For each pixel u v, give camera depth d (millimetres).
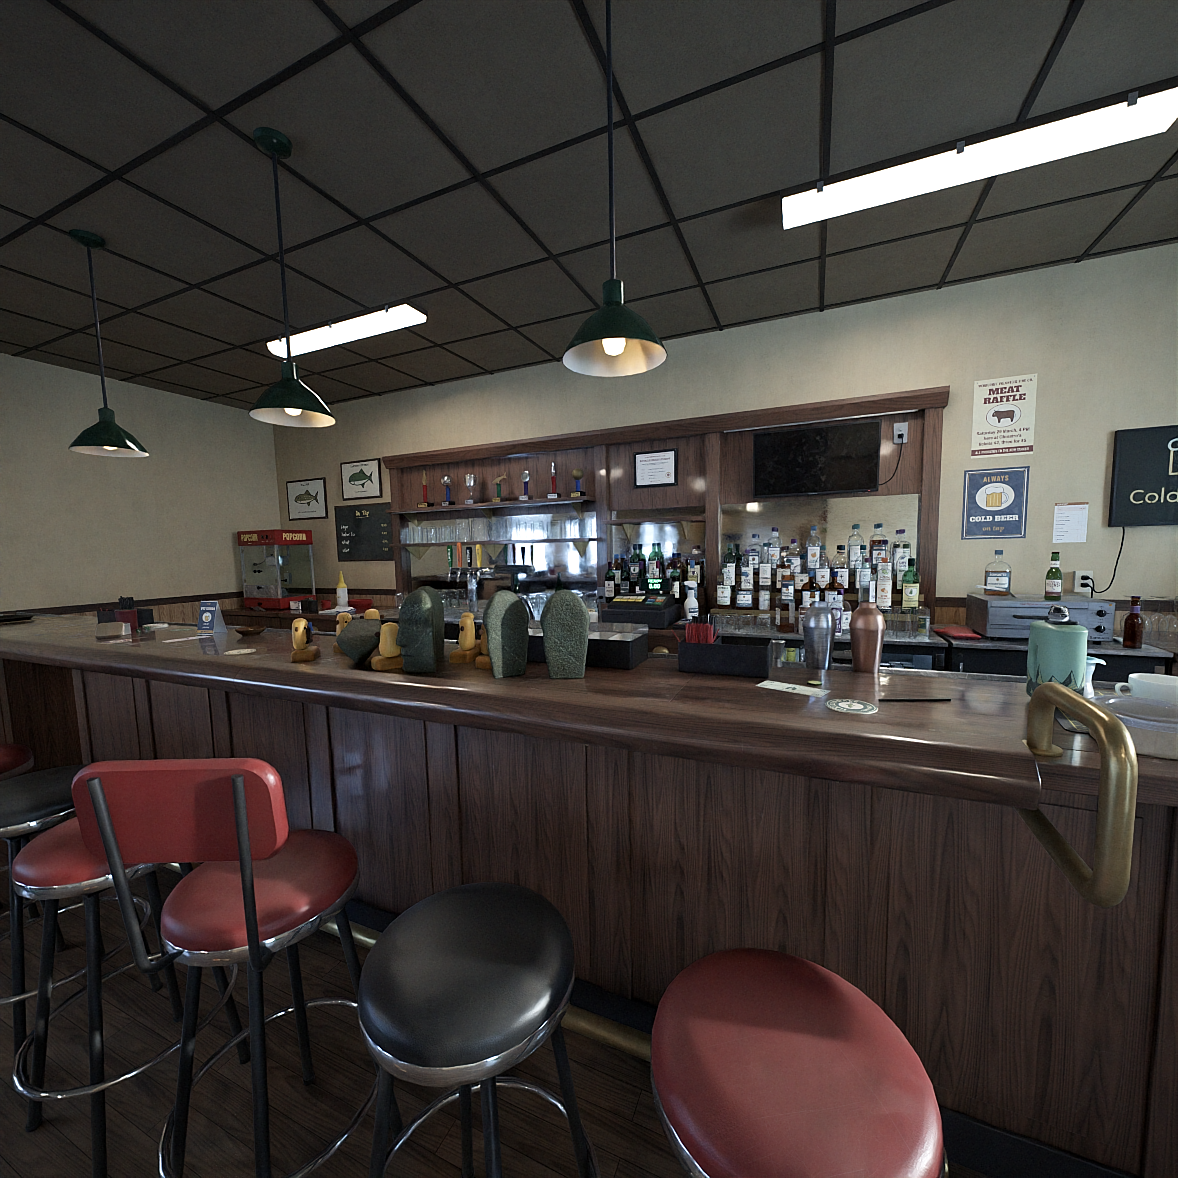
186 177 1950
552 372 3981
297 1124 1287
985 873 1101
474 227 2293
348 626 1710
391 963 836
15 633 2529
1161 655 2204
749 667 1360
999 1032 1119
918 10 1395
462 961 833
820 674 1376
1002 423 2887
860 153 1910
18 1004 1406
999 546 2948
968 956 1129
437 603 1691
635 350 1441
